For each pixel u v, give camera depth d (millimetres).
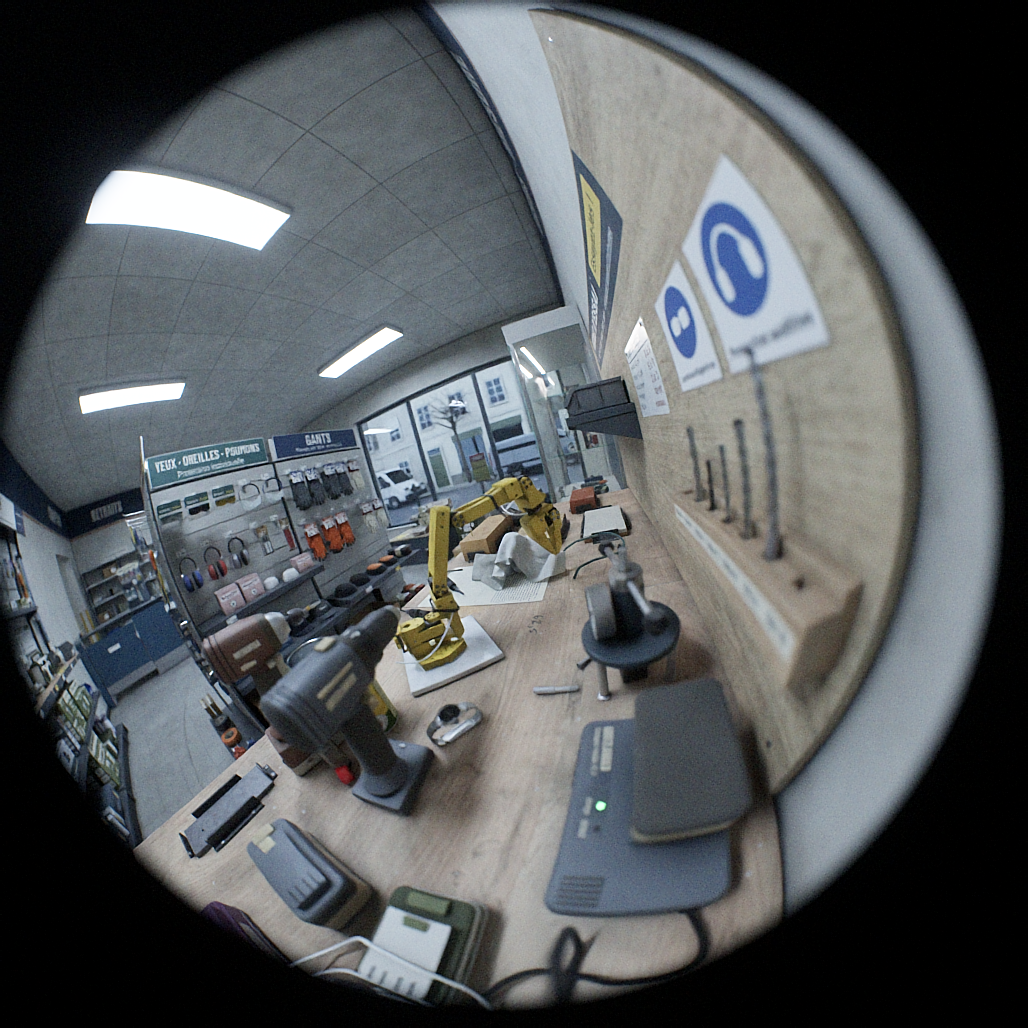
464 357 3648
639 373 457
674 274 170
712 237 93
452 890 83
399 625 444
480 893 80
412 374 3947
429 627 452
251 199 477
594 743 203
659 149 68
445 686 392
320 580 1902
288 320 1761
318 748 145
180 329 975
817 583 78
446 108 412
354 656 227
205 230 448
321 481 2096
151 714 781
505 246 1794
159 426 1774
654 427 472
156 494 831
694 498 261
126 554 2042
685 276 155
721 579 175
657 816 77
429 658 434
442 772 233
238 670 207
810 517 97
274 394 2990
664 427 403
